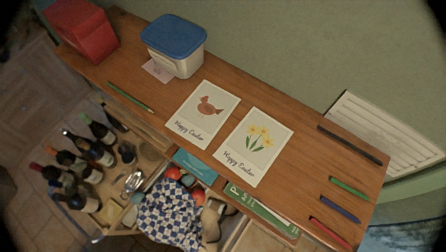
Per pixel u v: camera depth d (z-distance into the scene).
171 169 0.953
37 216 1.627
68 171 1.050
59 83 1.802
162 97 0.480
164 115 0.459
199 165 0.727
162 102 0.474
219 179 0.729
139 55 0.535
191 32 0.454
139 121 0.787
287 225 0.648
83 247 1.550
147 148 1.141
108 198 1.022
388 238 0.727
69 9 0.447
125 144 1.110
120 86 0.491
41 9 1.258
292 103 0.479
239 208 0.689
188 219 0.920
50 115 1.874
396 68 0.289
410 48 0.255
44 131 1.896
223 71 0.515
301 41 0.361
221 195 0.706
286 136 0.442
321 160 0.421
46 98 1.769
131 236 1.608
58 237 1.567
